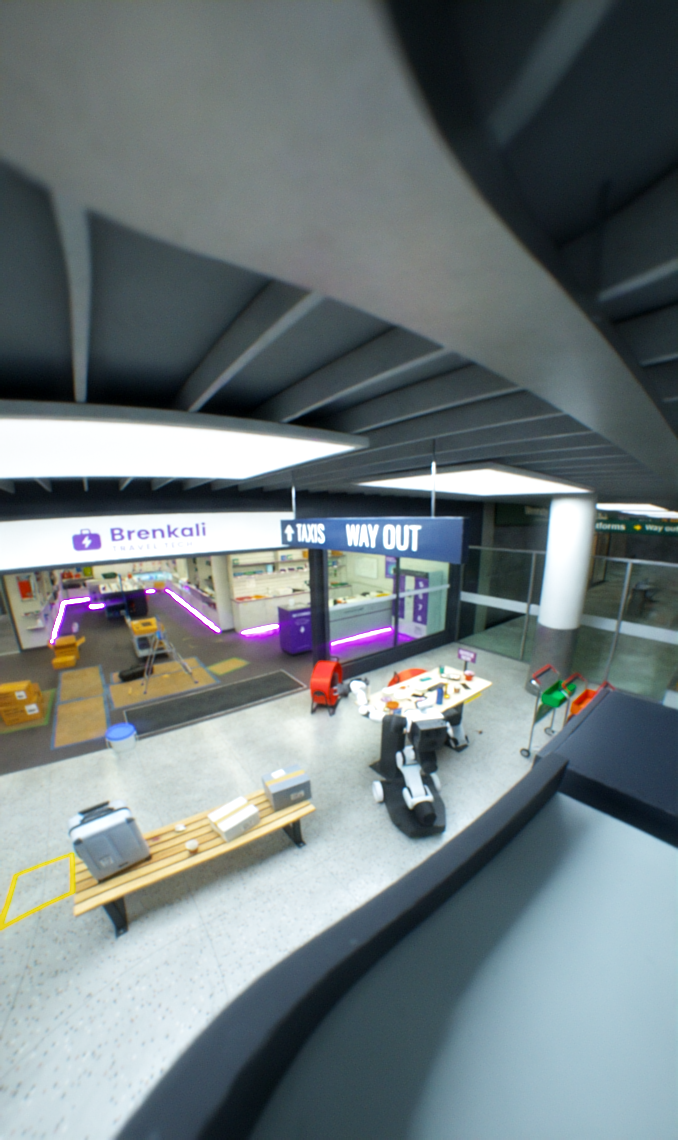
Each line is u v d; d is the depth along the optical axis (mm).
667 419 771
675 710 1414
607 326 418
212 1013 1323
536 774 937
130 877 1684
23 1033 1305
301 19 148
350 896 1948
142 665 5433
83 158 191
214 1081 357
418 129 178
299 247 273
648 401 636
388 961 556
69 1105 1166
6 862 1995
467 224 240
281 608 6287
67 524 2780
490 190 221
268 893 1965
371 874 2126
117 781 3012
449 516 6070
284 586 8401
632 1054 452
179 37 152
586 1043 456
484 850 720
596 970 525
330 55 155
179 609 9777
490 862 789
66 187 205
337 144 184
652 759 1108
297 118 173
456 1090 422
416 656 6262
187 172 197
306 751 3630
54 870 1976
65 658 5733
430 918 644
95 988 1404
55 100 171
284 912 1825
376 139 181
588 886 677
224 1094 350
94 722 4019
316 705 4544
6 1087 1211
